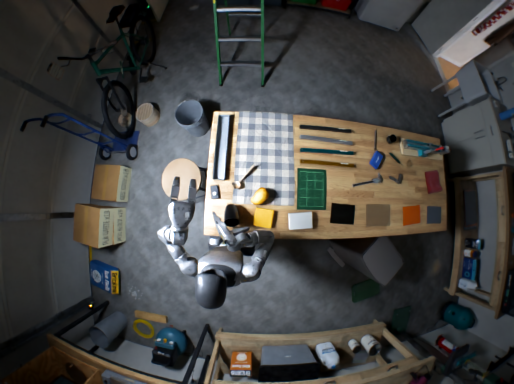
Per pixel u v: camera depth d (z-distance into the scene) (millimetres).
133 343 1594
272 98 1980
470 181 1633
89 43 1400
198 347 1277
